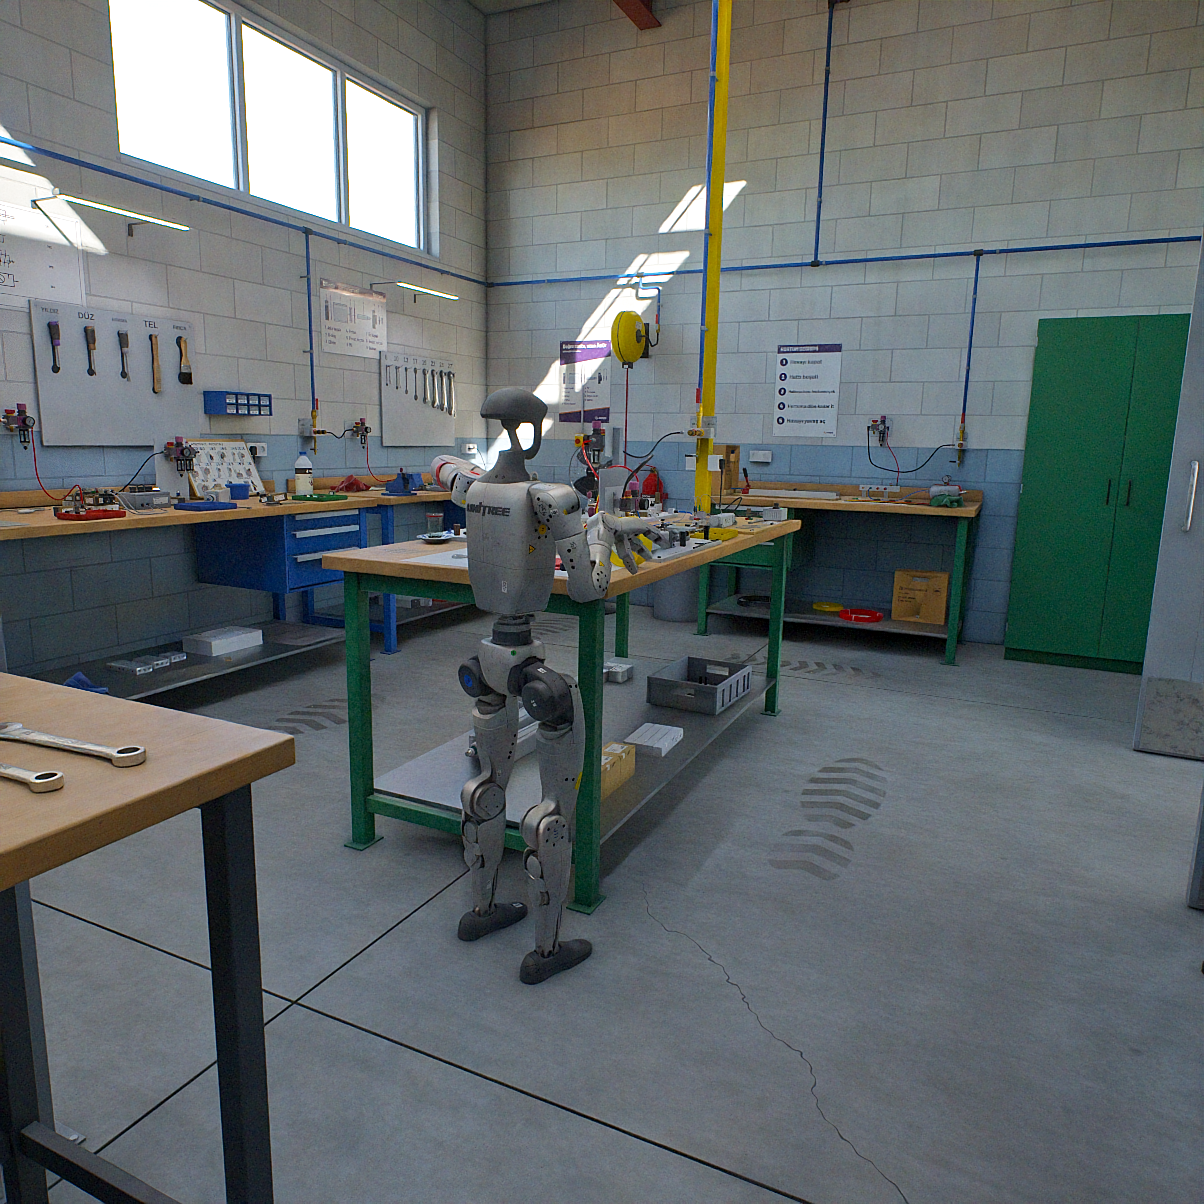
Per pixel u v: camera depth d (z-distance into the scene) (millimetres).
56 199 3708
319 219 5174
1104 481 4668
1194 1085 1703
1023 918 2292
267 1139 1073
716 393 5974
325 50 5061
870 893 2403
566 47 6062
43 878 2393
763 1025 1852
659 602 5956
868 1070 1725
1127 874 2540
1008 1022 1877
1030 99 4927
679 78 5758
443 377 6181
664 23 5746
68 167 3740
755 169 5636
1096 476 4680
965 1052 1782
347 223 5383
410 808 2525
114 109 3897
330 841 2644
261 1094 1056
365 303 5452
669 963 2064
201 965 2023
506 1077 1687
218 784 903
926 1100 1649
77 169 3775
